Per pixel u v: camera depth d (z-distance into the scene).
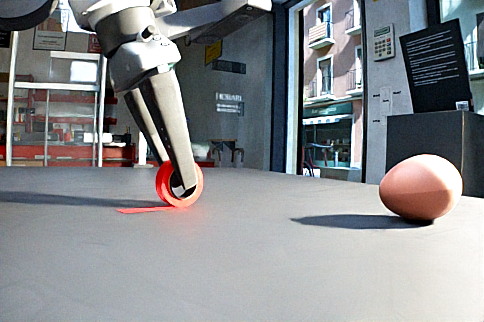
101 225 0.225
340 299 0.118
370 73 1.721
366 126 1.265
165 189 0.303
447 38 0.891
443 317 0.098
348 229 0.238
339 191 0.493
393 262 0.160
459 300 0.110
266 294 0.124
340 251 0.182
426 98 1.034
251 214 0.293
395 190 0.253
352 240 0.206
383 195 0.263
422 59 1.002
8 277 0.118
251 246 0.191
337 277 0.142
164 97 0.268
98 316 0.097
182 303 0.113
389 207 0.263
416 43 1.003
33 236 0.181
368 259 0.166
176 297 0.118
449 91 0.942
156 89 0.262
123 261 0.154
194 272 0.146
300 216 0.288
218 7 0.325
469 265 0.148
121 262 0.152
